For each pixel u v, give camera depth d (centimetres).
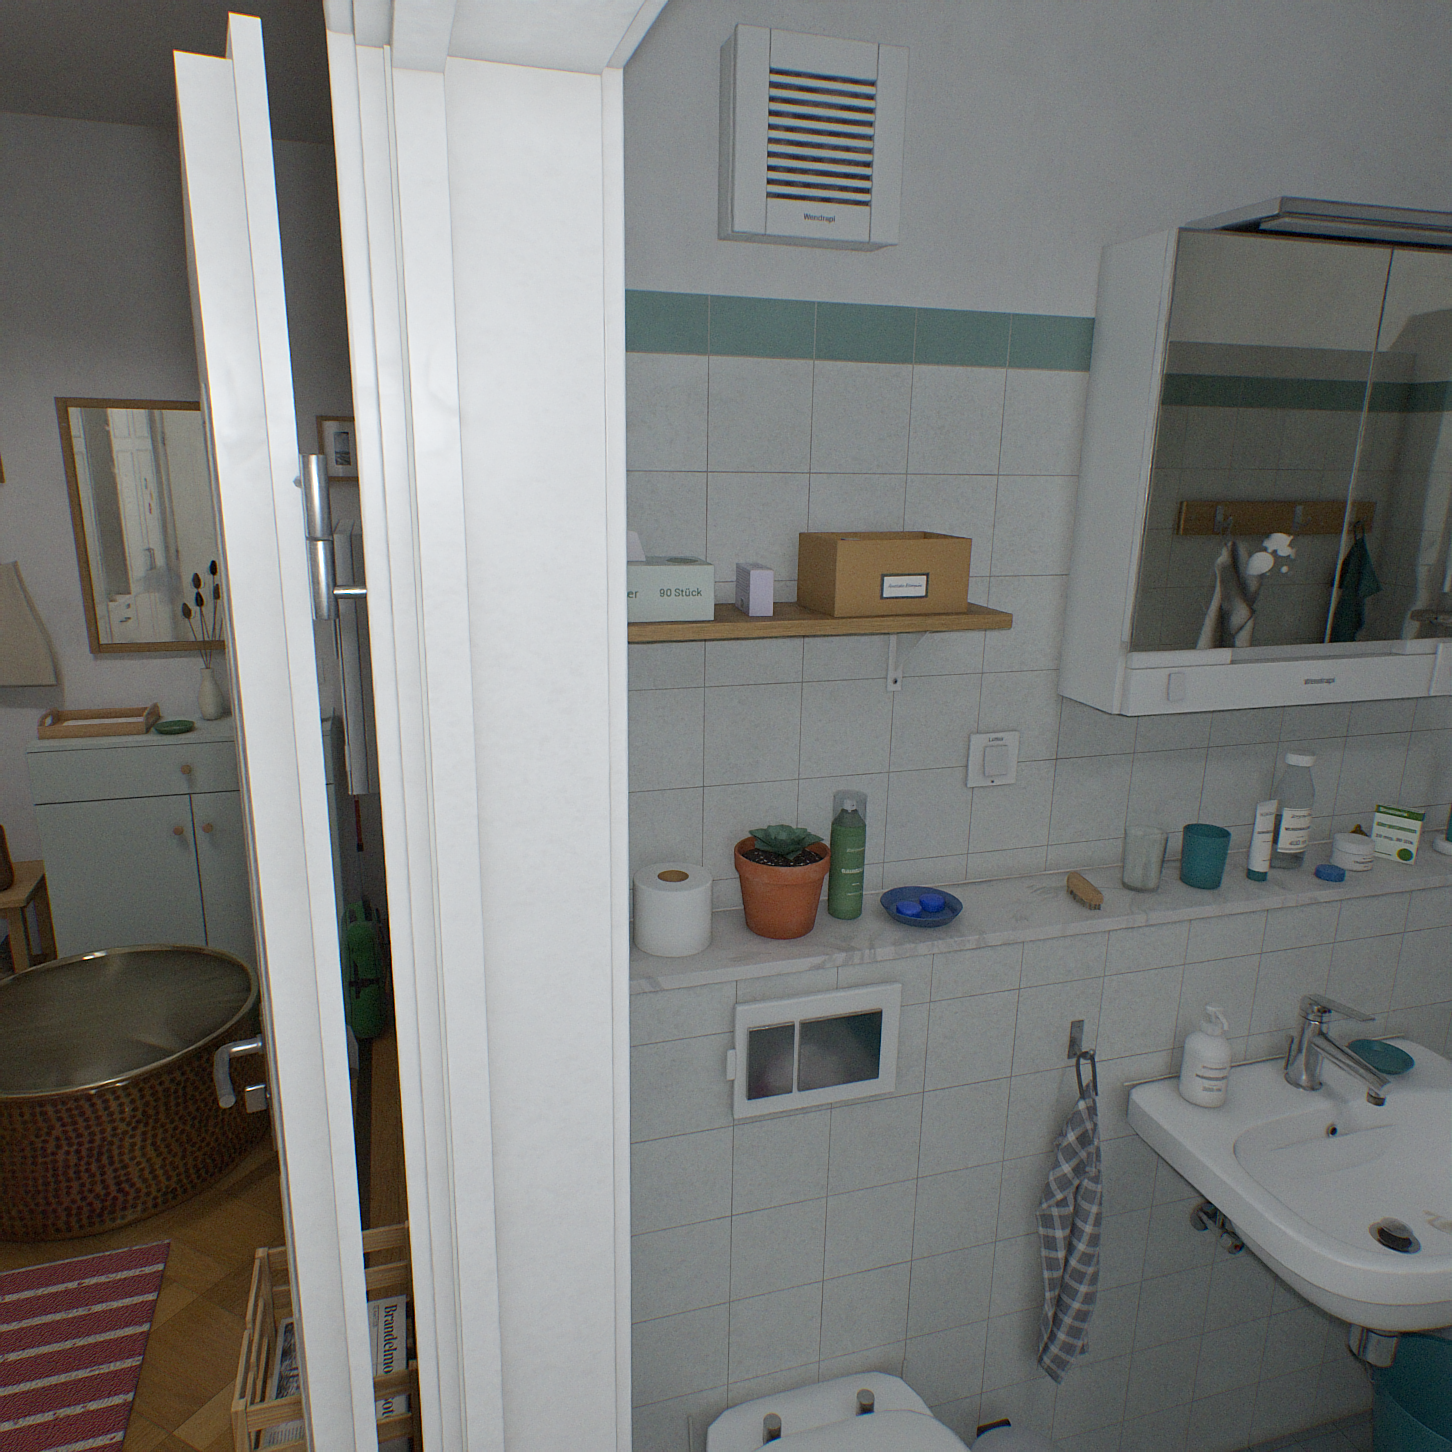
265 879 65.1
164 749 335.9
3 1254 249.3
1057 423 160.4
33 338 327.5
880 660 161.4
